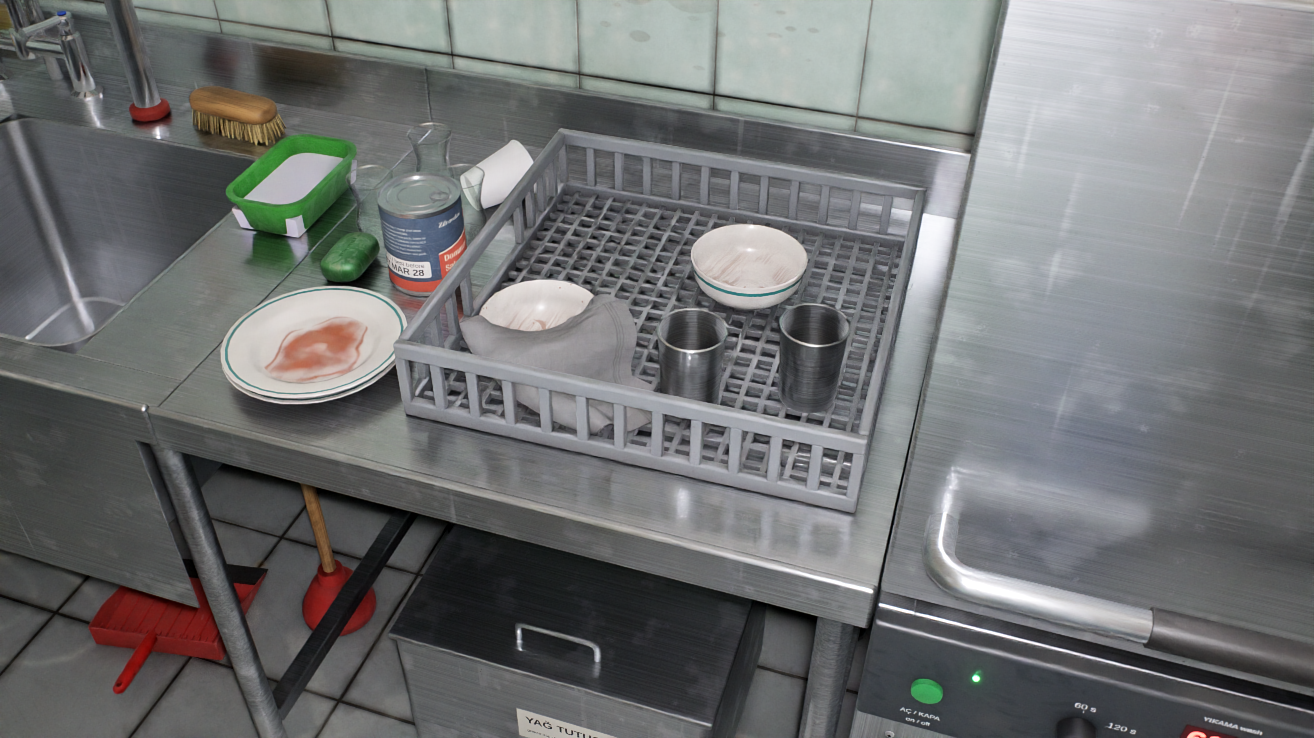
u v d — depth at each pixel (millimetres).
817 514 1154
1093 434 878
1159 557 932
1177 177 735
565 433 1210
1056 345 840
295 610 2153
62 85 1872
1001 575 925
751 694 2021
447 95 1719
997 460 922
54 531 1512
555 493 1173
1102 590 973
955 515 973
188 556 2251
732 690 1722
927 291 1449
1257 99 690
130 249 1894
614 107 1643
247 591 2180
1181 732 1036
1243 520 883
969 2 1411
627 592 1718
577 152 1709
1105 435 875
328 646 1834
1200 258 764
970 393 890
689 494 1174
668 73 1599
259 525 2316
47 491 1454
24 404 1315
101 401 1263
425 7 1654
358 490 1215
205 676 2038
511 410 1207
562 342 1231
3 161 1790
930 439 931
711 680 1600
